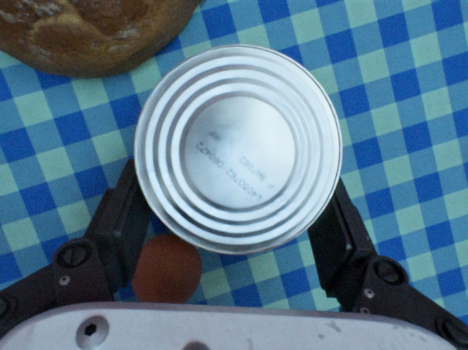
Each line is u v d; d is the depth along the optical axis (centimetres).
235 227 10.9
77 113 19.7
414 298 9.0
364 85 20.8
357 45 20.5
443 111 21.4
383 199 21.8
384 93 20.9
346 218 10.2
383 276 9.1
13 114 19.5
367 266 9.2
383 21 20.4
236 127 10.5
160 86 10.2
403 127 21.3
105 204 10.8
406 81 21.0
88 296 7.6
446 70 21.1
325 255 11.3
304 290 22.1
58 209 20.3
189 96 10.3
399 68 20.8
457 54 21.0
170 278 15.8
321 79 20.5
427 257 22.5
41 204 20.2
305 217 11.0
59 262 8.5
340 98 20.8
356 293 9.6
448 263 22.7
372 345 5.9
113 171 20.3
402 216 22.0
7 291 8.1
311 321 6.2
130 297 21.3
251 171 10.7
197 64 10.2
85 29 13.6
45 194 20.1
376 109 21.0
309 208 11.0
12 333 5.7
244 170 10.7
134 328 5.8
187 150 10.4
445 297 23.0
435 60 20.9
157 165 10.5
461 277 22.9
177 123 10.3
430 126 21.4
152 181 10.5
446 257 22.6
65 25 13.3
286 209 11.0
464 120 21.5
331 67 20.5
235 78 10.3
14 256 20.4
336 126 10.8
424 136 21.5
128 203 10.0
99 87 19.6
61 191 20.2
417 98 21.1
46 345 5.5
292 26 20.0
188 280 16.6
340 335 6.0
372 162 21.4
